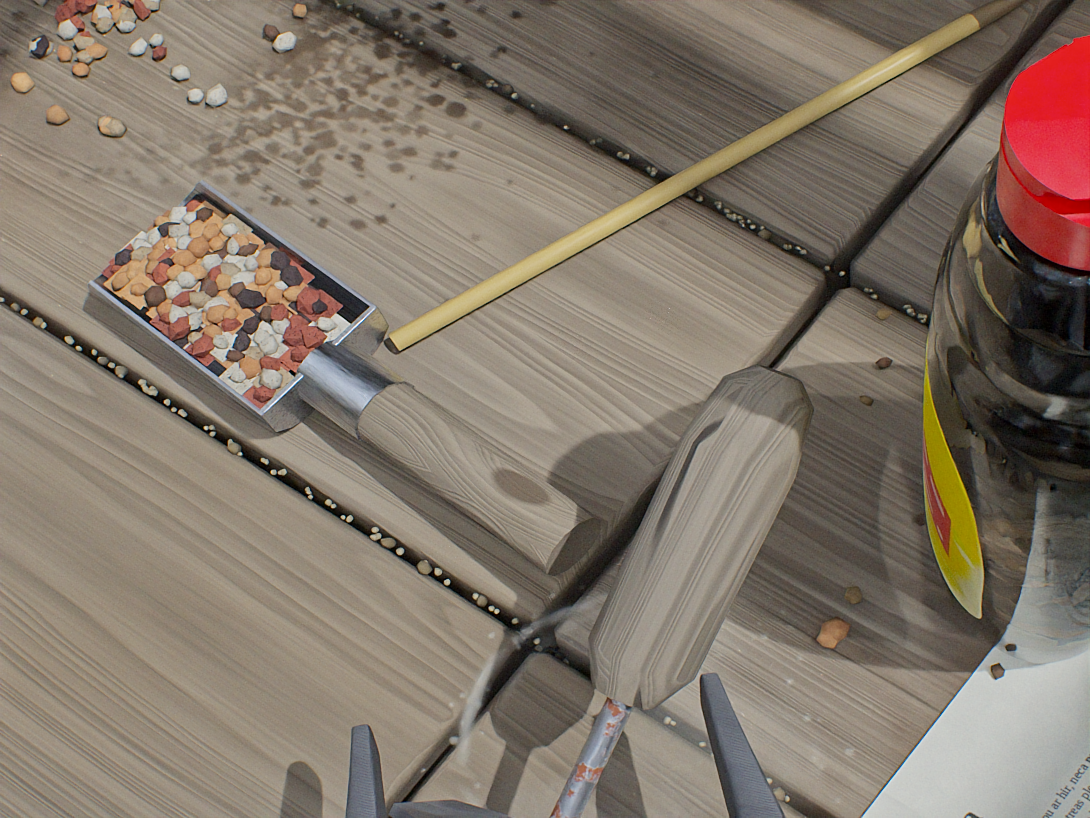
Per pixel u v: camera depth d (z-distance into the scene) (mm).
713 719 398
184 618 499
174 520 509
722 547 389
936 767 462
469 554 495
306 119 546
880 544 484
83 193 547
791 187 522
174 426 519
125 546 508
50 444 521
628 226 523
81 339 533
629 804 468
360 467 507
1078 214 281
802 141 526
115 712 492
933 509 423
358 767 395
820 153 525
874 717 469
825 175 522
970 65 529
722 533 388
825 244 515
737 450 386
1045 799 456
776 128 521
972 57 530
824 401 499
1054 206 282
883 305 509
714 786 467
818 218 518
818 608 480
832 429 496
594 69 542
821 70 534
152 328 504
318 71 552
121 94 557
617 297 516
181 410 522
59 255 540
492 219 529
